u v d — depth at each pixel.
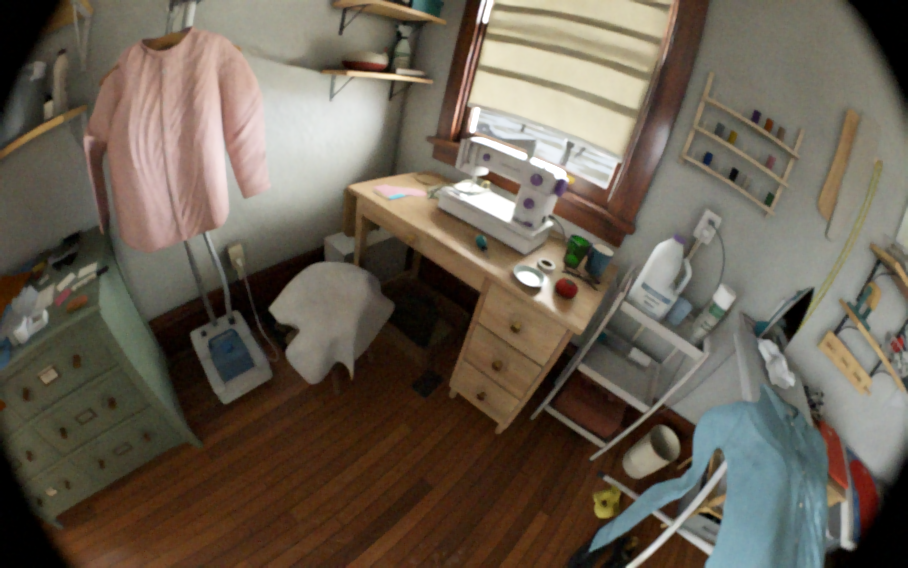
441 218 1.109
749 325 0.847
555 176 0.890
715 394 1.013
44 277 0.303
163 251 0.878
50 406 0.237
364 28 1.057
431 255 1.070
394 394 1.322
